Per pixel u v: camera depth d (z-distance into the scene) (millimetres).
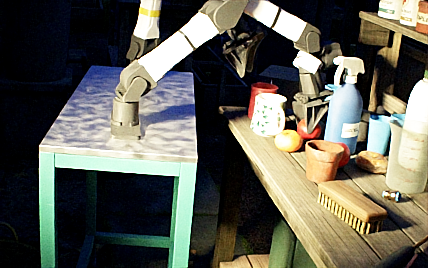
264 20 1567
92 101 1734
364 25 1876
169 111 1708
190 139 1504
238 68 1703
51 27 3334
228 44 1683
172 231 2333
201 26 1508
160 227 2902
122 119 1516
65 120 1554
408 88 5101
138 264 2565
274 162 1536
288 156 1587
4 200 2996
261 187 3472
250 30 1670
